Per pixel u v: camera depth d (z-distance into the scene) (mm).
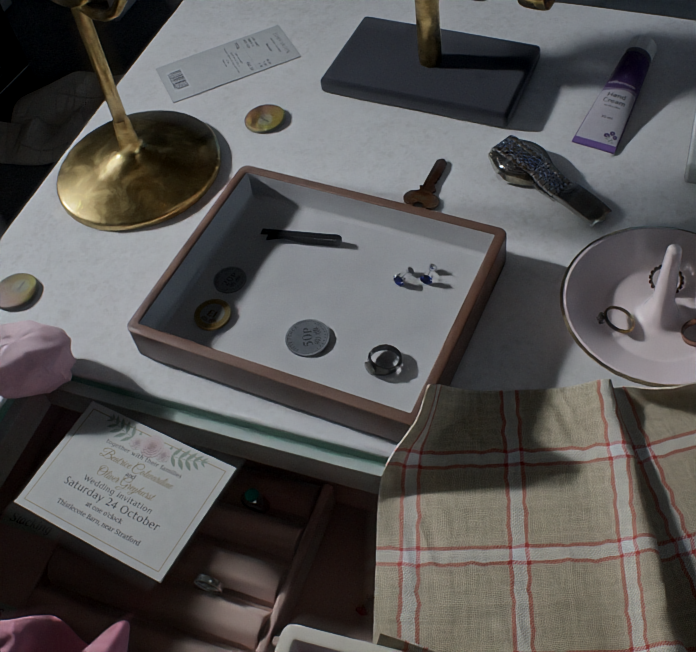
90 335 591
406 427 501
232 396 552
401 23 749
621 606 447
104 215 649
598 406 515
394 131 687
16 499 519
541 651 439
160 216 646
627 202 621
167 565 486
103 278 622
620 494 480
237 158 685
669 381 507
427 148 672
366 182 656
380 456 520
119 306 605
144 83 754
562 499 489
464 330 537
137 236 644
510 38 746
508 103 674
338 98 717
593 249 572
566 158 652
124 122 647
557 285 582
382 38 738
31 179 2087
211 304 587
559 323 563
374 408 505
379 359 552
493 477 501
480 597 459
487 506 491
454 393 529
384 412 502
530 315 569
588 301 556
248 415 542
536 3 602
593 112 671
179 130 694
